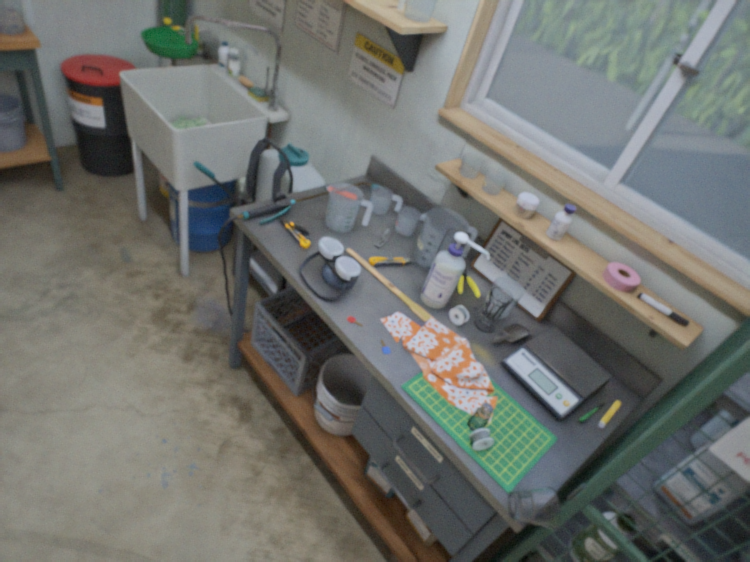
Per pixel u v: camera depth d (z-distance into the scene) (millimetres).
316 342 2293
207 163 2299
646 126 1346
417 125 1842
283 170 2060
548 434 1323
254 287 2742
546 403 1376
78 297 2442
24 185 2955
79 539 1698
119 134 3004
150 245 2811
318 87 2199
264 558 1777
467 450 1236
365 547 1876
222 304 2604
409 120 1863
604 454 1638
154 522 1787
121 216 2936
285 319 2355
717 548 1062
